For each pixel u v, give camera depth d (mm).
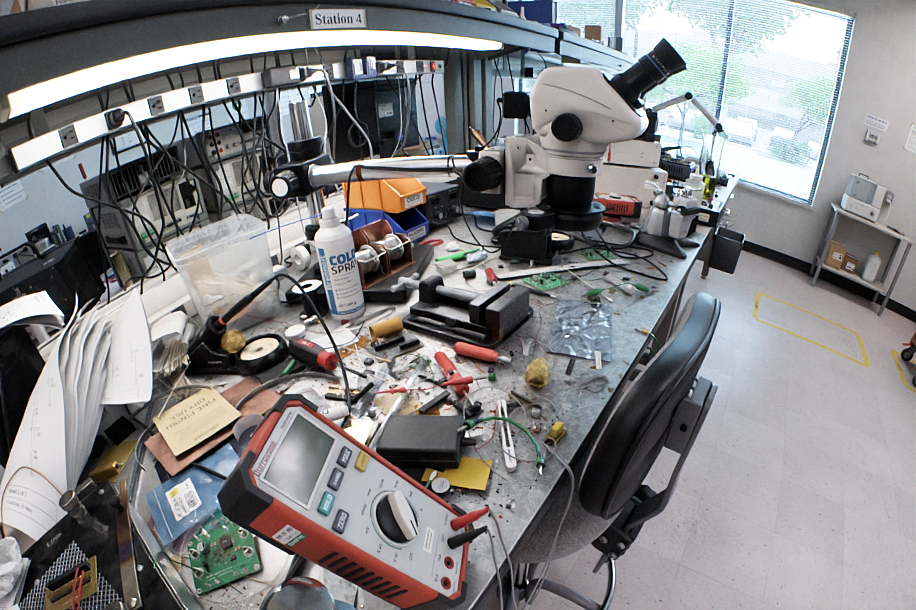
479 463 487
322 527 277
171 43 339
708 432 1691
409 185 965
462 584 351
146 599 286
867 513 1360
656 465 1573
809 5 1597
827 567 1224
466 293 684
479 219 1143
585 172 543
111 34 270
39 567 299
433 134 4212
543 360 579
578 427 531
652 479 1527
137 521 373
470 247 974
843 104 2000
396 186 984
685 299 2548
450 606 332
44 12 190
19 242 1842
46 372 408
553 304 757
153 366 614
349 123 1228
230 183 951
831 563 1232
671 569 1274
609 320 716
